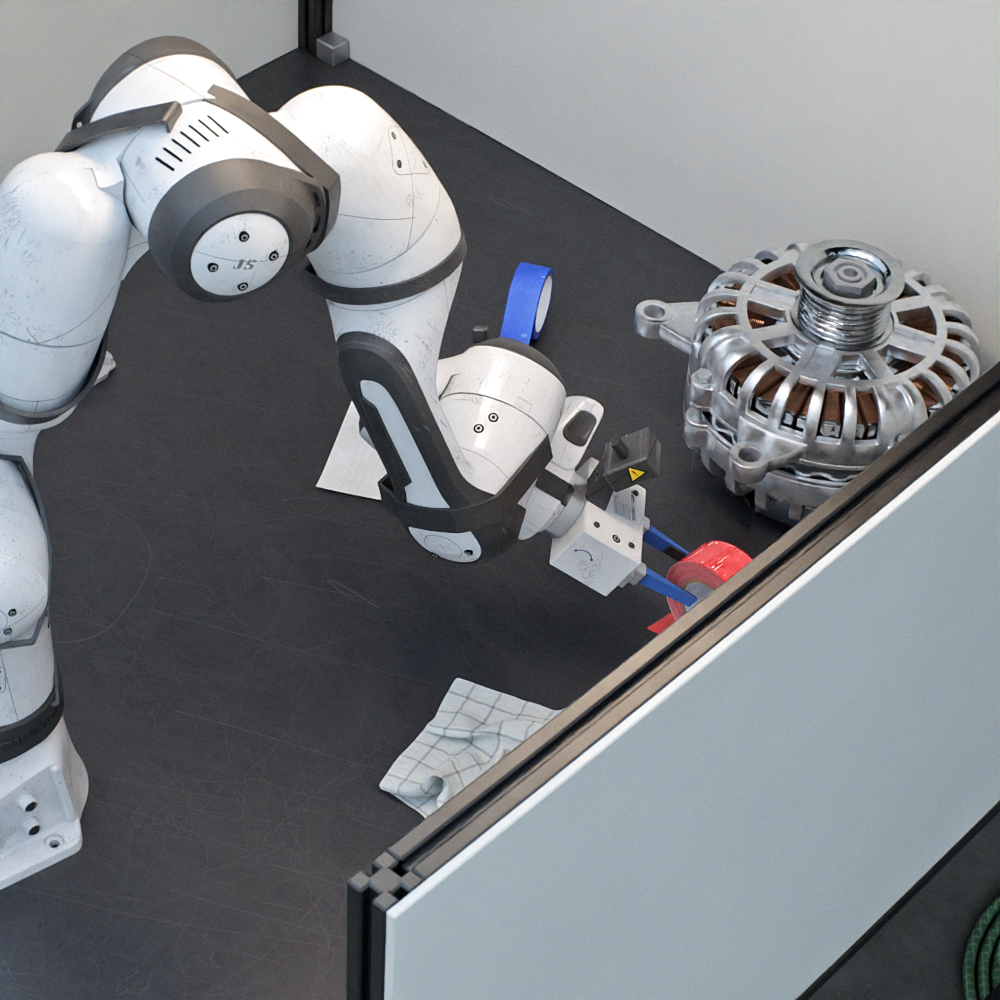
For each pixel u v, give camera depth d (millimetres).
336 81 2802
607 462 2007
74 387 1685
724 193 2511
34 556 1708
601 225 2620
